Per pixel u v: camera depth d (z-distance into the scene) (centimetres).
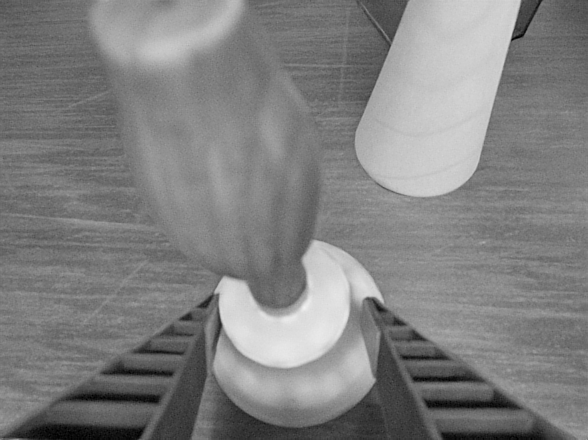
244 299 12.3
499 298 17.4
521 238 18.5
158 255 19.5
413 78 14.8
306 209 5.2
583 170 19.7
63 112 24.2
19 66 26.4
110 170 22.0
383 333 11.8
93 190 21.5
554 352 16.2
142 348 10.7
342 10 26.2
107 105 24.2
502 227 18.8
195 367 10.8
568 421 15.1
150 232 20.1
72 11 28.5
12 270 19.8
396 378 10.2
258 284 8.6
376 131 18.3
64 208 21.2
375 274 18.3
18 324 18.6
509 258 18.1
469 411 8.4
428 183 18.8
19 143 23.4
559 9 24.7
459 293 17.6
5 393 17.2
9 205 21.6
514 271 17.8
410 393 9.0
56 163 22.5
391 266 18.4
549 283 17.5
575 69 22.5
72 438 8.4
